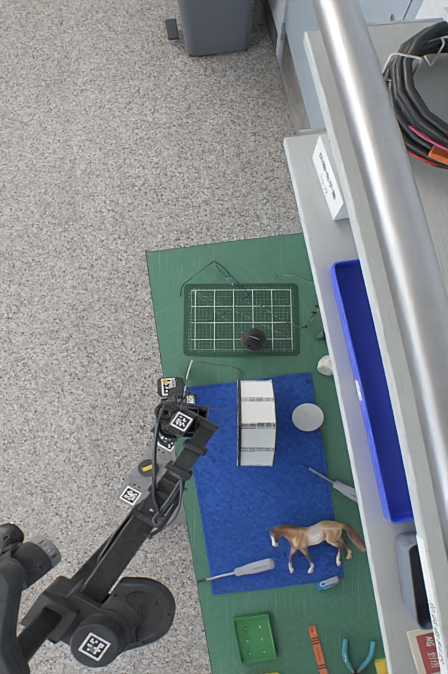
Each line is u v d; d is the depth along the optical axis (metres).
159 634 0.852
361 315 0.711
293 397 1.310
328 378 1.323
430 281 0.199
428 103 0.514
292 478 1.271
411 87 0.436
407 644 0.628
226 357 1.335
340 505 1.261
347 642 1.183
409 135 0.472
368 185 0.216
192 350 1.336
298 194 0.750
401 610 0.637
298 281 1.373
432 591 0.423
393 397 0.462
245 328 1.347
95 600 0.863
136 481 1.838
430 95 0.515
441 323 0.196
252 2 2.045
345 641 1.184
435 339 0.195
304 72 1.906
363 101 0.216
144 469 1.831
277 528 1.196
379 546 0.654
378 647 1.191
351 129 0.222
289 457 1.281
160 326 1.351
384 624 0.634
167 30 2.324
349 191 0.494
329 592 1.219
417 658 0.623
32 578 0.697
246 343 1.267
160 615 0.861
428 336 0.196
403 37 0.530
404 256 0.203
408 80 0.439
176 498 0.906
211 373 1.327
